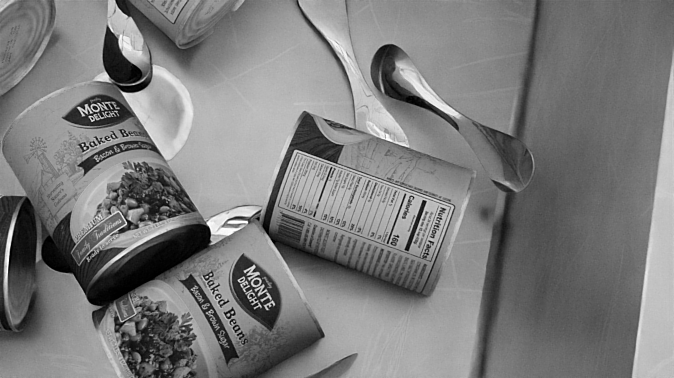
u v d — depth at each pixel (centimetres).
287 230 54.8
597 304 38.0
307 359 58.7
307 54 63.2
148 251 53.9
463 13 64.0
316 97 62.5
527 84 62.3
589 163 43.5
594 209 41.2
